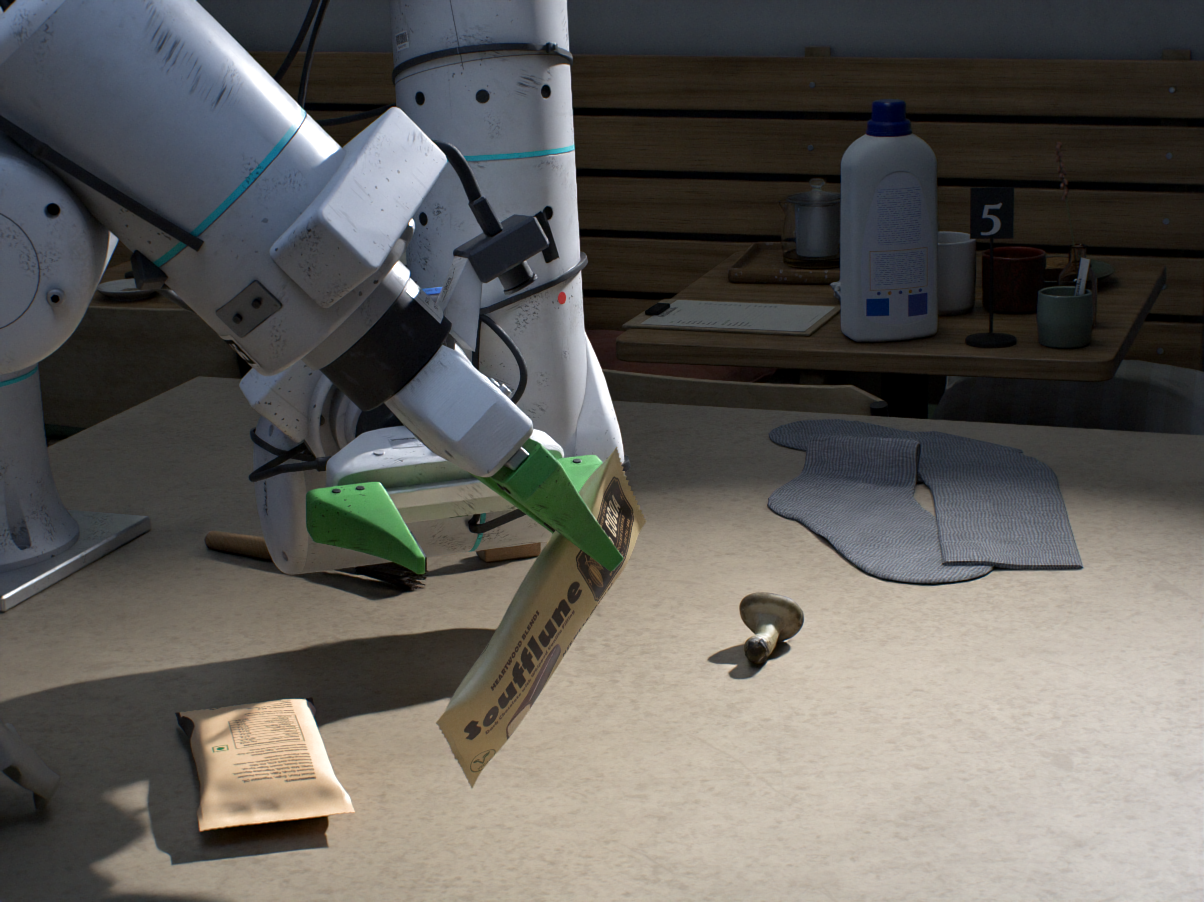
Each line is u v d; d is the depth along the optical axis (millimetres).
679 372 3824
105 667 1562
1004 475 1897
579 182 4160
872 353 3066
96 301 3493
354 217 1107
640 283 4144
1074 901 1207
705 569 1712
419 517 1332
